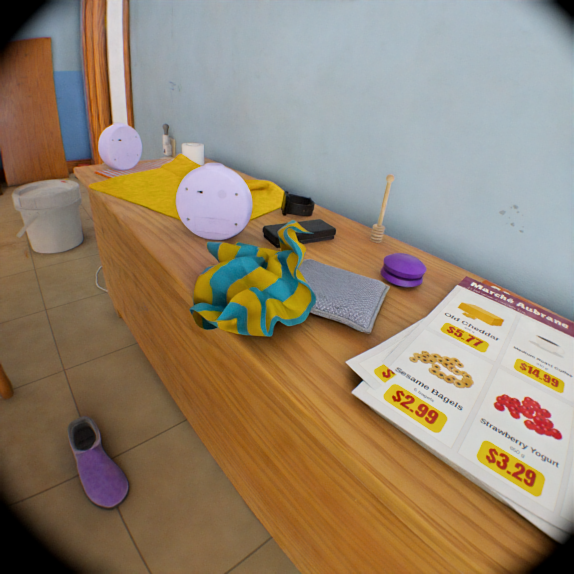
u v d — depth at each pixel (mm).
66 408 679
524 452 213
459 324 344
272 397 327
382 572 269
